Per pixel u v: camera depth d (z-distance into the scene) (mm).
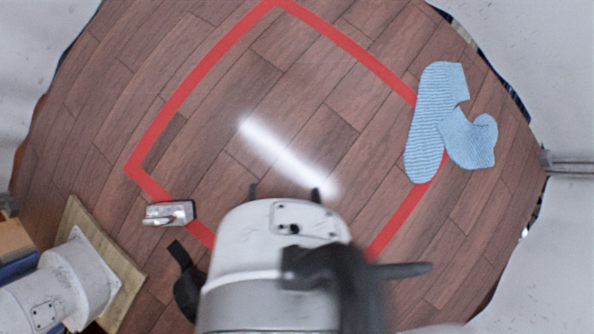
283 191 335
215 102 326
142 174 323
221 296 84
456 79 341
